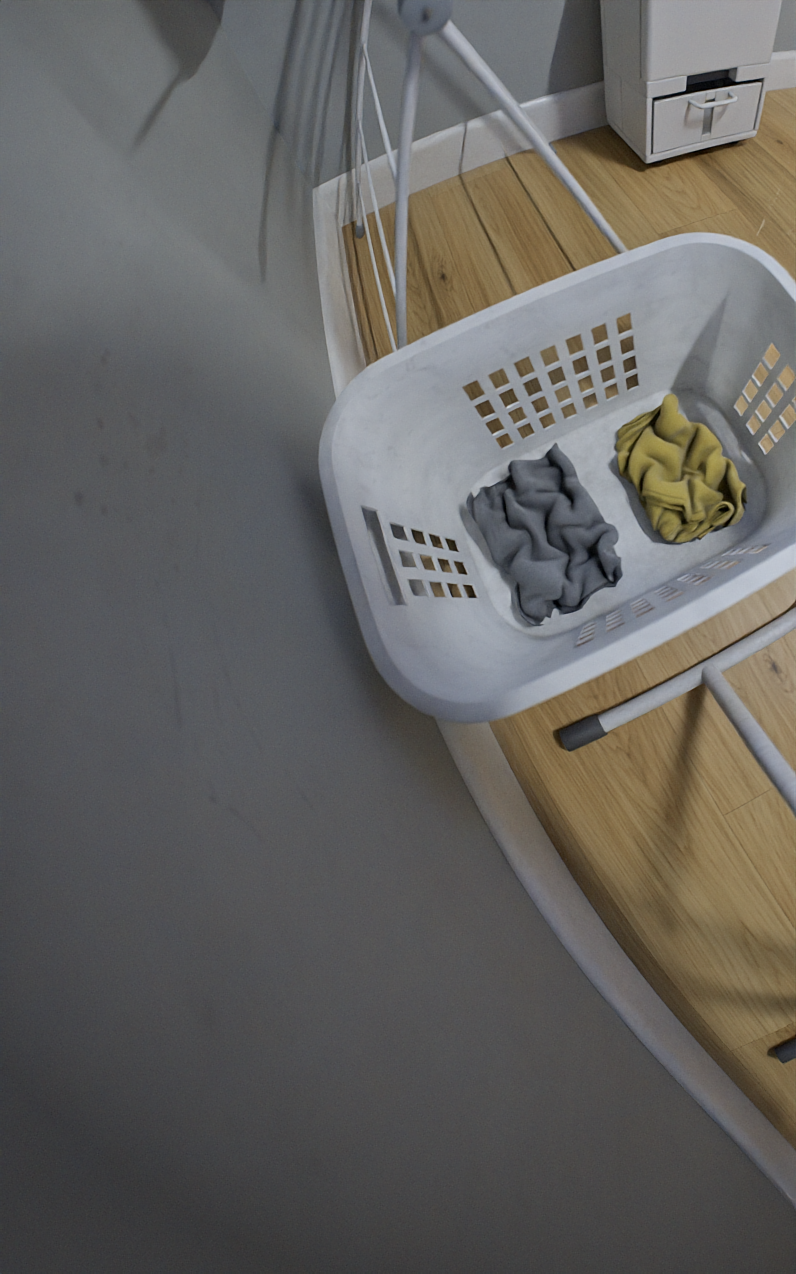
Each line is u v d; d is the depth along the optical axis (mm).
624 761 548
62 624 111
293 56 563
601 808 521
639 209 923
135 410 217
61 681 97
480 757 479
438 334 479
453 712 338
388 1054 104
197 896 98
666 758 550
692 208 926
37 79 111
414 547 502
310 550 395
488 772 473
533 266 860
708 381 722
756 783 534
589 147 1013
